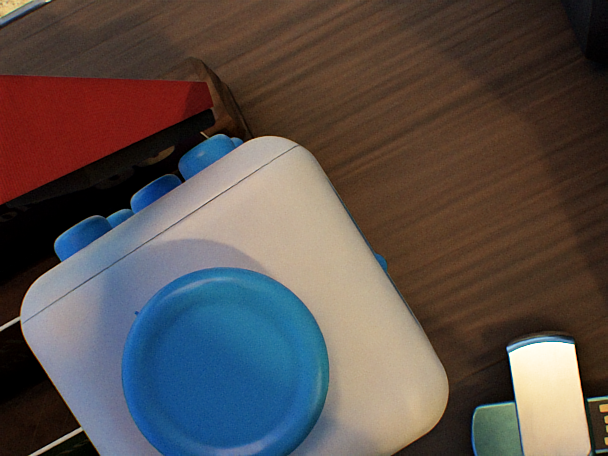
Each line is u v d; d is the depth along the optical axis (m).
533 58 0.249
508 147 0.247
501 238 0.245
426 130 0.252
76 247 0.103
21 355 0.223
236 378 0.093
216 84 0.244
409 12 0.257
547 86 0.247
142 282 0.097
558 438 0.229
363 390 0.098
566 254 0.241
